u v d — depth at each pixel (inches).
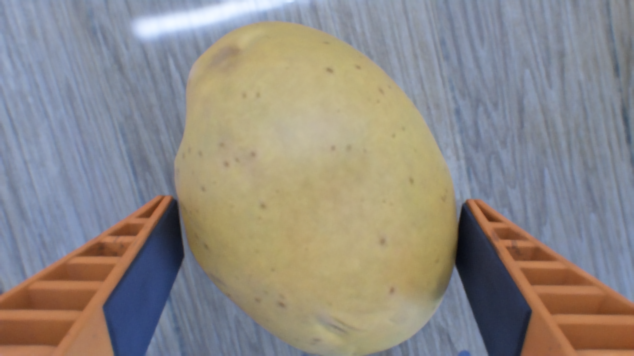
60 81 10.32
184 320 10.92
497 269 4.03
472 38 10.40
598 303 3.64
